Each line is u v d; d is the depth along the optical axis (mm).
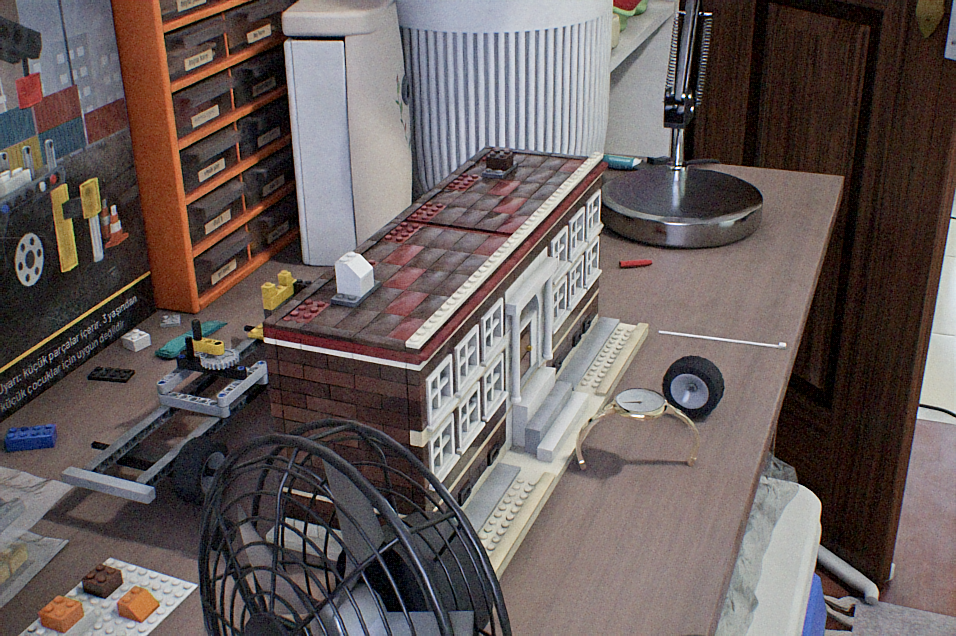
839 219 1671
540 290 809
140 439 780
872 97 1562
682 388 841
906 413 1640
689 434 825
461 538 474
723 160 1849
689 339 953
